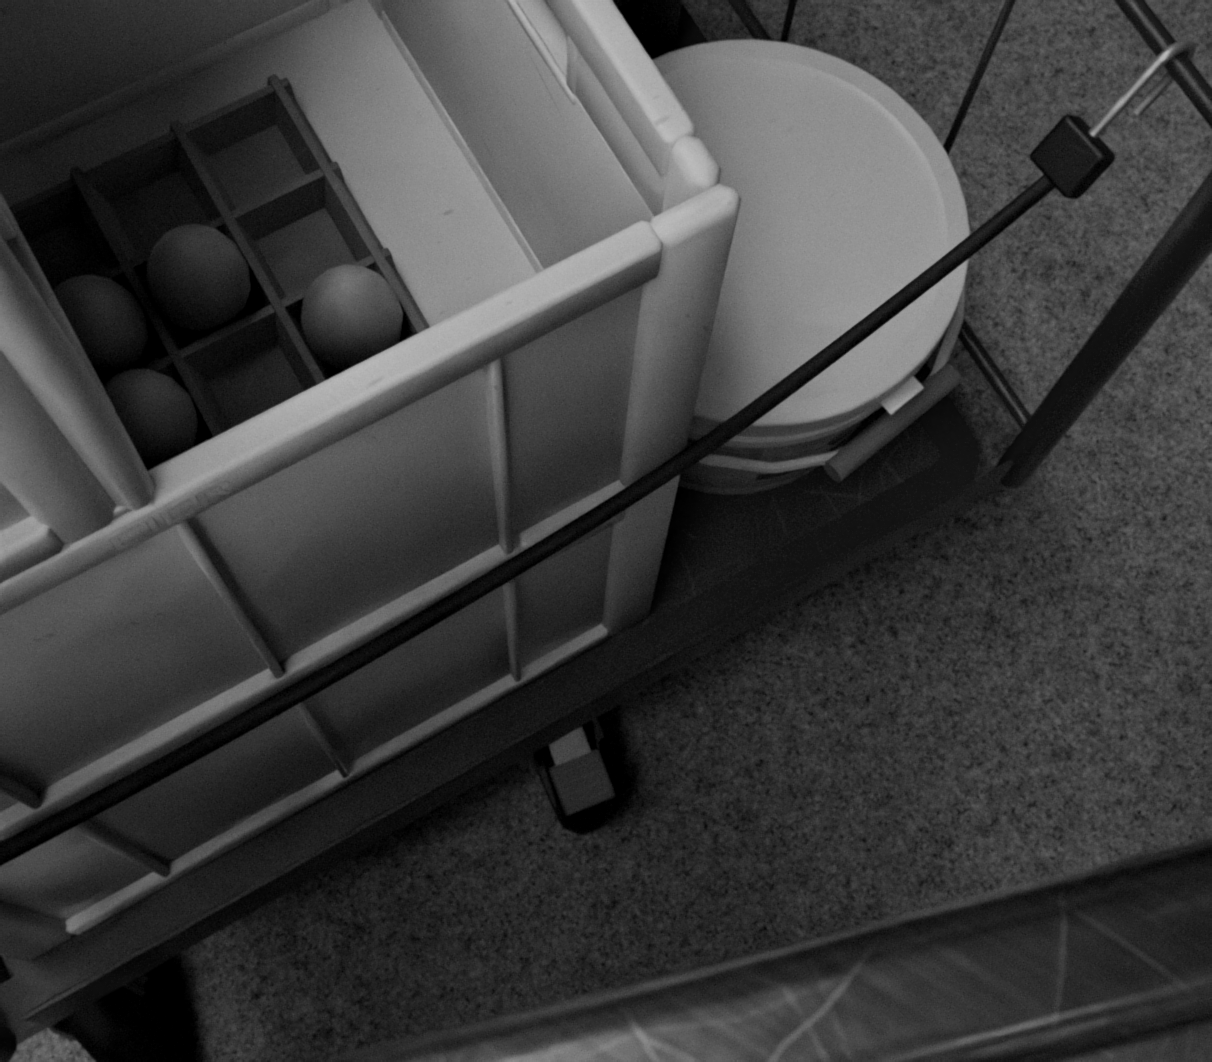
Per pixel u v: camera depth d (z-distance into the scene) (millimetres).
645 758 1212
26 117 784
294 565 625
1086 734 1228
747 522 1040
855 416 895
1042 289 1335
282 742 840
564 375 601
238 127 800
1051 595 1259
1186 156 1375
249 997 1154
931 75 1391
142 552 540
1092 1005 248
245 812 929
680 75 937
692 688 1229
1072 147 740
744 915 1181
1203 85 717
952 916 254
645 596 952
